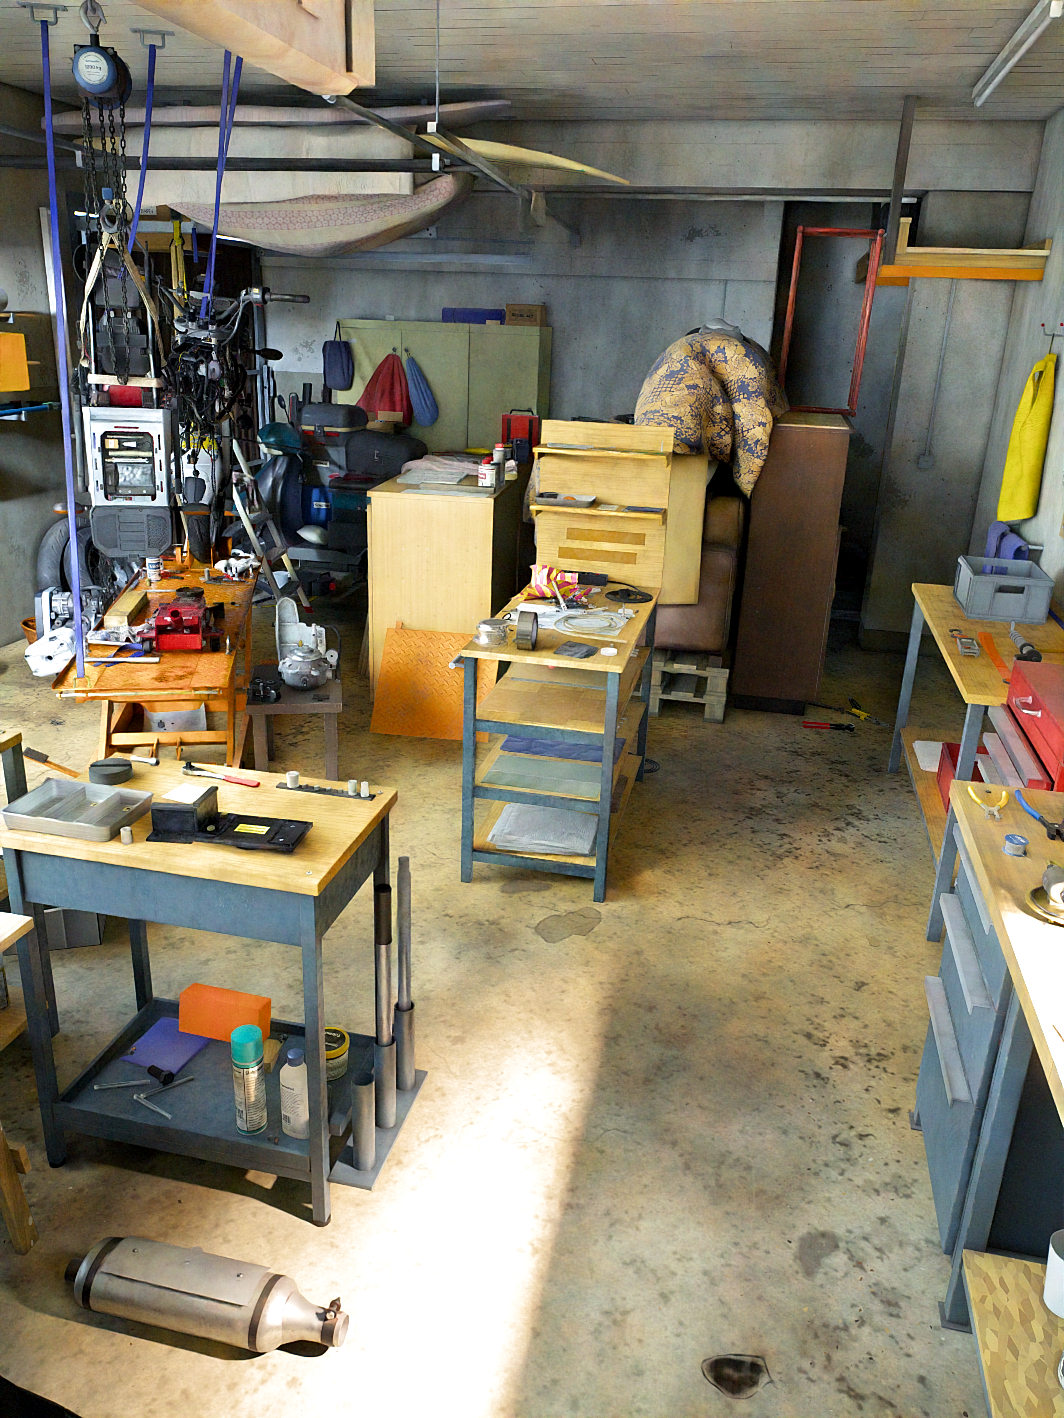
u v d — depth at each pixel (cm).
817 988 315.8
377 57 466.2
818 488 499.7
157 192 538.2
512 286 802.2
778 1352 202.8
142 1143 231.3
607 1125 258.5
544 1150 249.9
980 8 363.6
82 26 433.3
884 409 864.1
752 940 339.3
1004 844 208.8
